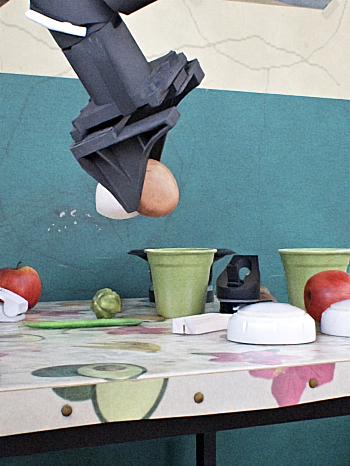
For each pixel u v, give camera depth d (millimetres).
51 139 1427
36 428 660
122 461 1489
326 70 1665
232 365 752
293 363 768
